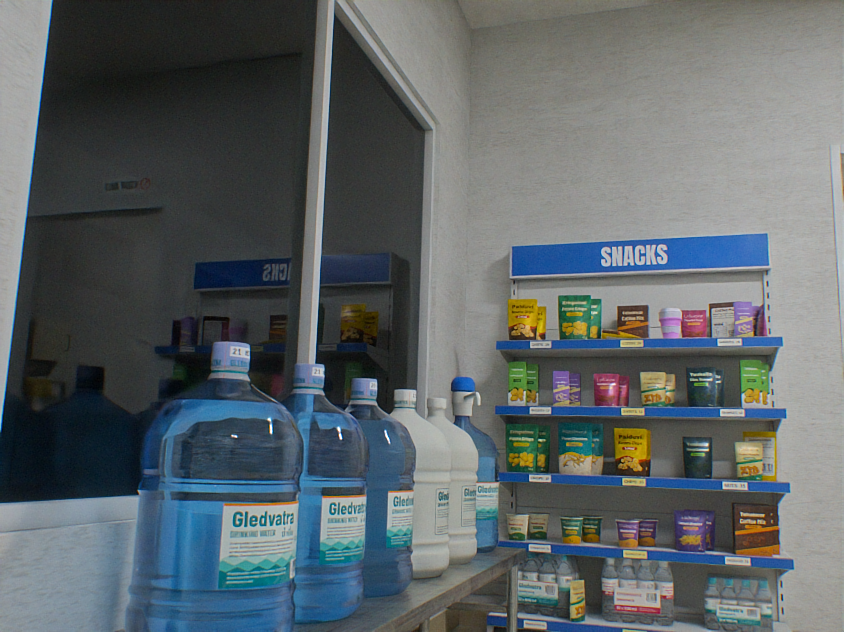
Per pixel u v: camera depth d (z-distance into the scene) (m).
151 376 1.621
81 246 1.440
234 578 1.212
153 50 1.654
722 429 3.306
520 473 3.216
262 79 2.091
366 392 1.936
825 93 3.466
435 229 3.394
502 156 3.874
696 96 3.636
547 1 3.779
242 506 1.233
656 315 3.467
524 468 3.252
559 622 2.982
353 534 1.559
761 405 3.036
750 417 2.992
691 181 3.576
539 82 3.882
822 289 3.333
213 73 1.868
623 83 3.752
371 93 2.843
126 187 1.562
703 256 3.401
